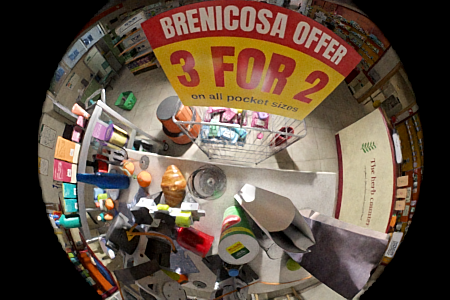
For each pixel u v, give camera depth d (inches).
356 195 25.65
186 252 10.30
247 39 3.40
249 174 13.00
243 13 2.02
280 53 3.79
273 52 3.86
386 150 11.51
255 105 8.79
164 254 4.70
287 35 2.65
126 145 22.01
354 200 26.03
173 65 5.00
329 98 54.47
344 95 58.11
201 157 43.80
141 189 11.82
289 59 3.98
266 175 12.97
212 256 9.99
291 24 1.99
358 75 41.12
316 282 21.98
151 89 54.18
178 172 12.00
